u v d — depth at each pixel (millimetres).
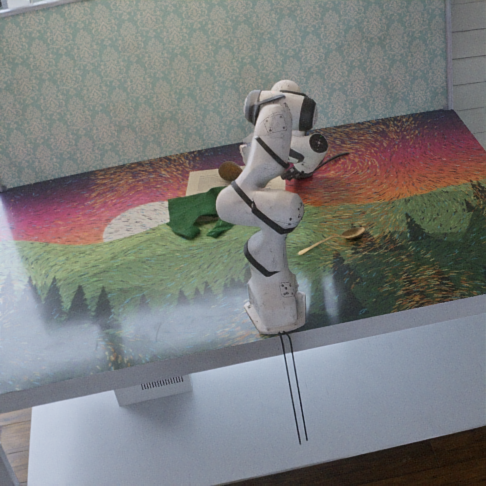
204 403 3263
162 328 2637
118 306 2733
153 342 2587
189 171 3402
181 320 2664
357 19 3399
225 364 2607
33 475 2998
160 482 2964
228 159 3462
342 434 3117
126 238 3042
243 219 2478
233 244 2979
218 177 3350
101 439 3131
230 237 3014
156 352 2550
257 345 2587
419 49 3548
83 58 3177
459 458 3329
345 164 3384
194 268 2877
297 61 3436
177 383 3278
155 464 3029
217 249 2959
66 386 2480
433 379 3323
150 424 3185
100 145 3406
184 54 3287
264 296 2592
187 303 2730
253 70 3407
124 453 3074
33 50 3098
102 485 2957
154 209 3188
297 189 3249
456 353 3433
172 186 3315
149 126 3420
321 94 3550
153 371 2549
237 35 3303
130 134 3416
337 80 3532
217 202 2488
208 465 3020
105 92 3283
